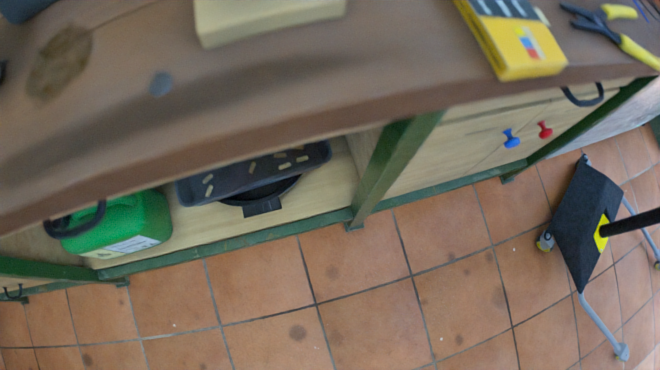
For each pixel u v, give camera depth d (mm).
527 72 199
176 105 198
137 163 192
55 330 975
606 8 218
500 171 942
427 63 206
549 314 1000
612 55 218
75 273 749
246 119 196
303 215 891
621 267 1030
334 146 936
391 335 1002
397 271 1051
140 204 716
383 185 599
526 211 1095
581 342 963
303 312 1021
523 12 202
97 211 317
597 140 1088
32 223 219
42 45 219
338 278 1047
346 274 1050
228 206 896
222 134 194
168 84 201
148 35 214
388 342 996
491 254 1060
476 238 1074
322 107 198
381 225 1086
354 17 215
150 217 744
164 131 194
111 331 988
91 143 192
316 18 209
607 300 999
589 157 1150
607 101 551
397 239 1075
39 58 214
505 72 194
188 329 1001
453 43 211
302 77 202
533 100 436
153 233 771
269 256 1063
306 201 900
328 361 982
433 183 872
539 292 1022
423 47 209
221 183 810
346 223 1082
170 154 196
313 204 898
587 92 479
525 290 1026
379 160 508
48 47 216
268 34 211
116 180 204
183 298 1026
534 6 226
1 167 190
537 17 201
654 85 505
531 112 492
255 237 897
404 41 210
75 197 205
